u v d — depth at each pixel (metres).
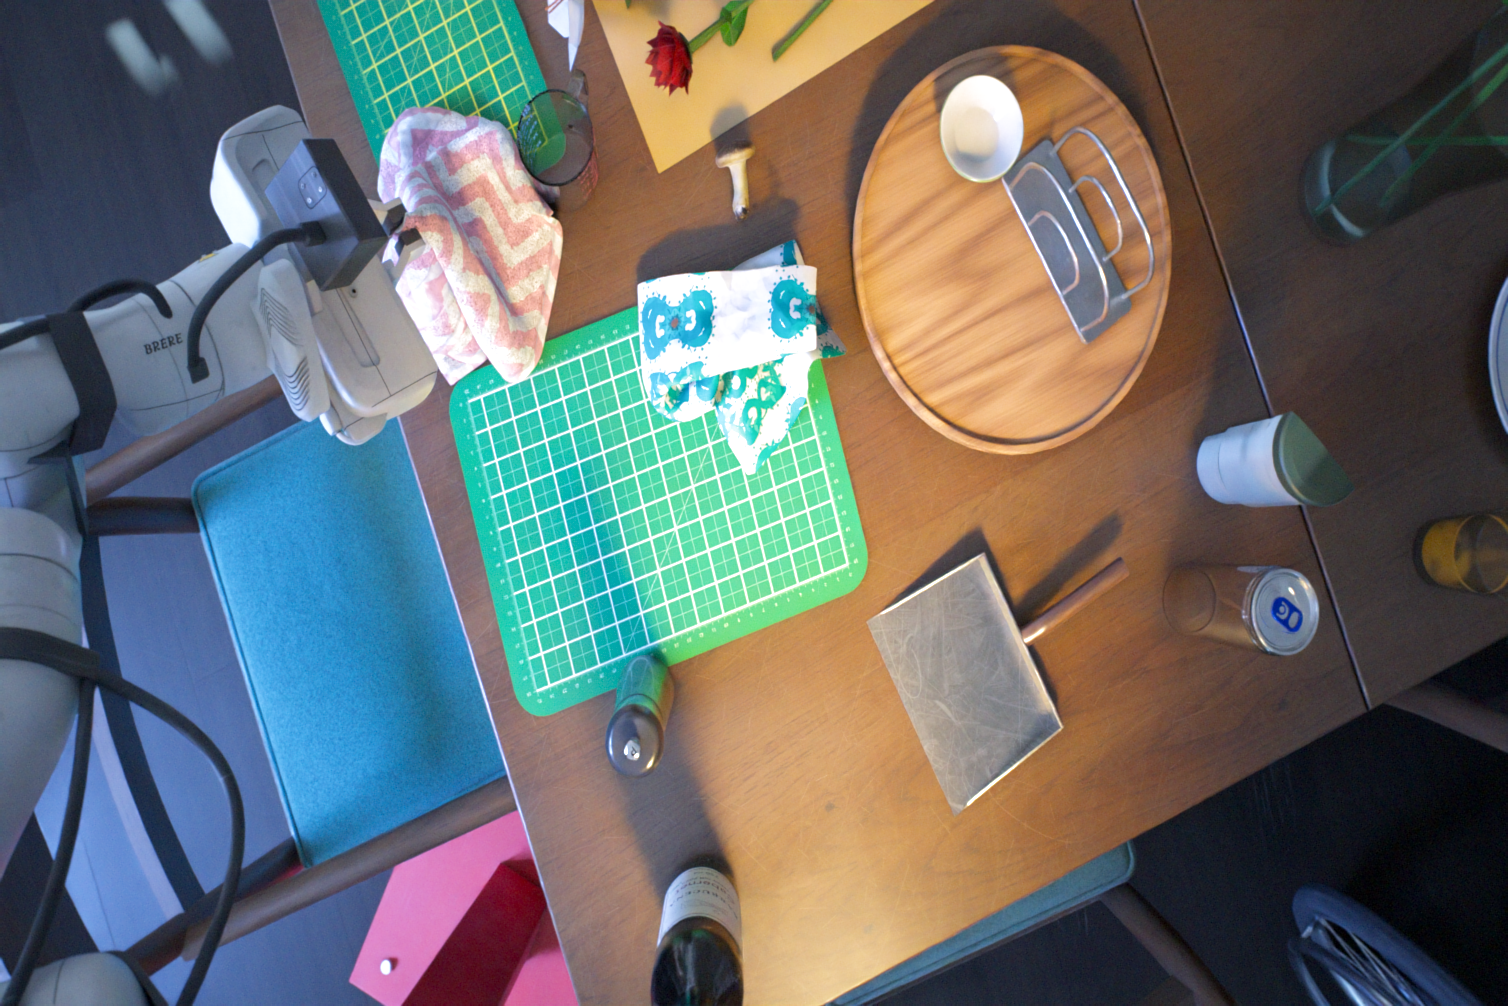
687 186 0.935
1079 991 1.657
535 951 1.642
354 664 1.206
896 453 0.929
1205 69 0.941
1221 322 0.934
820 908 0.917
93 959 0.442
